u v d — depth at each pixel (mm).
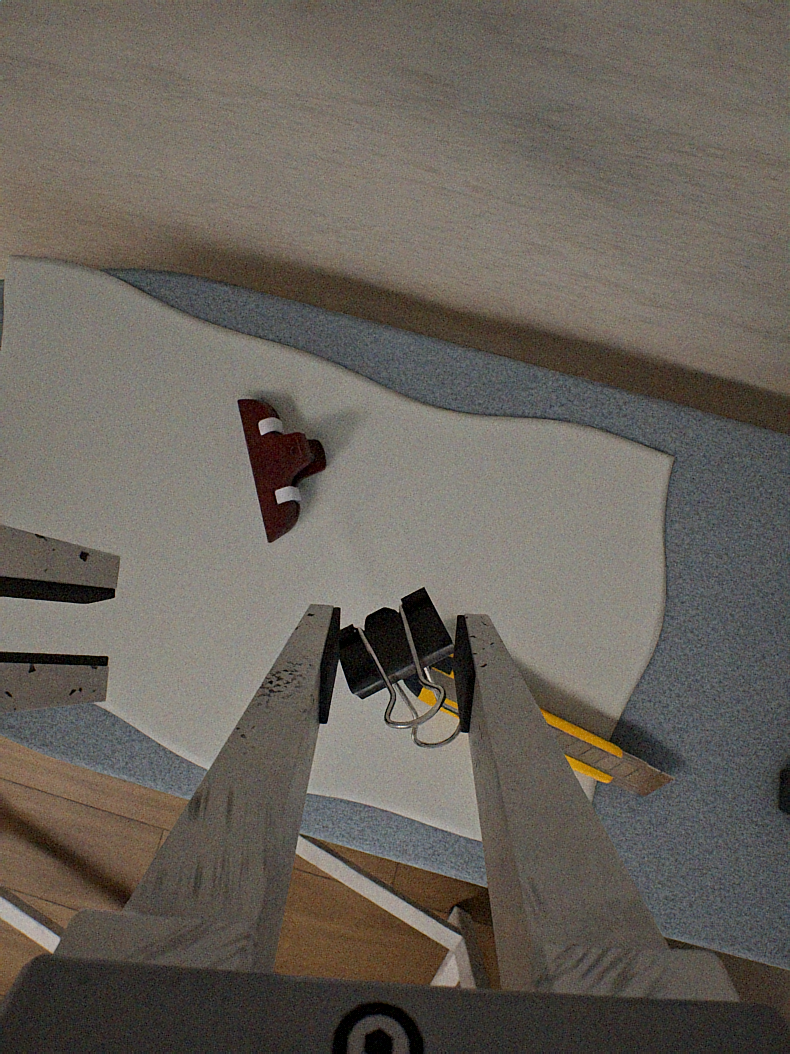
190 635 412
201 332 434
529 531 418
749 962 739
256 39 289
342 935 1218
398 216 395
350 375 430
